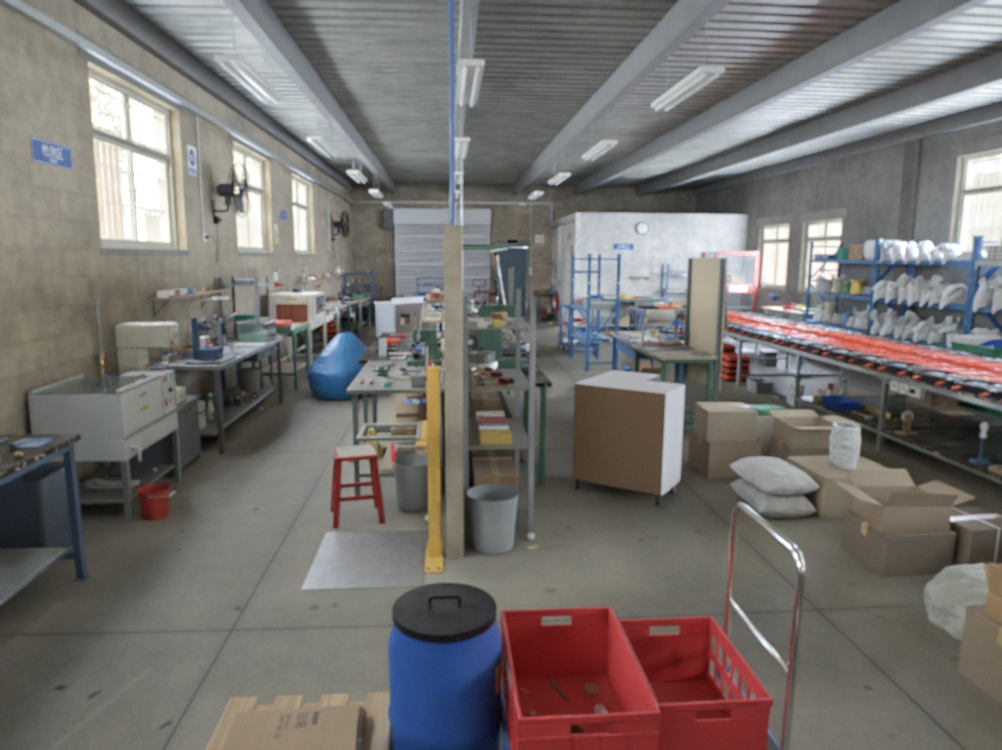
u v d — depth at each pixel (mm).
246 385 7774
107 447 4373
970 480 5378
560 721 1911
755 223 16096
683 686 2492
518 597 3510
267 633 3155
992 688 2681
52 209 4653
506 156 14040
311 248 13980
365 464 5767
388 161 14827
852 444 4632
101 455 4378
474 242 19679
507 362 5781
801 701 2674
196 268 7378
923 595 3522
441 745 2142
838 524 4483
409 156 14082
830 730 2504
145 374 4710
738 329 9263
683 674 2519
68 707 2608
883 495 4049
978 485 5257
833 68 6383
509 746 2193
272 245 10637
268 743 2176
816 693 2723
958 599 3136
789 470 4631
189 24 6071
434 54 7044
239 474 5479
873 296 10502
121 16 5438
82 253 5045
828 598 3497
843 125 9397
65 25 4800
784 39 6458
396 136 11761
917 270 10503
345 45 6702
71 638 3088
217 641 3083
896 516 3720
